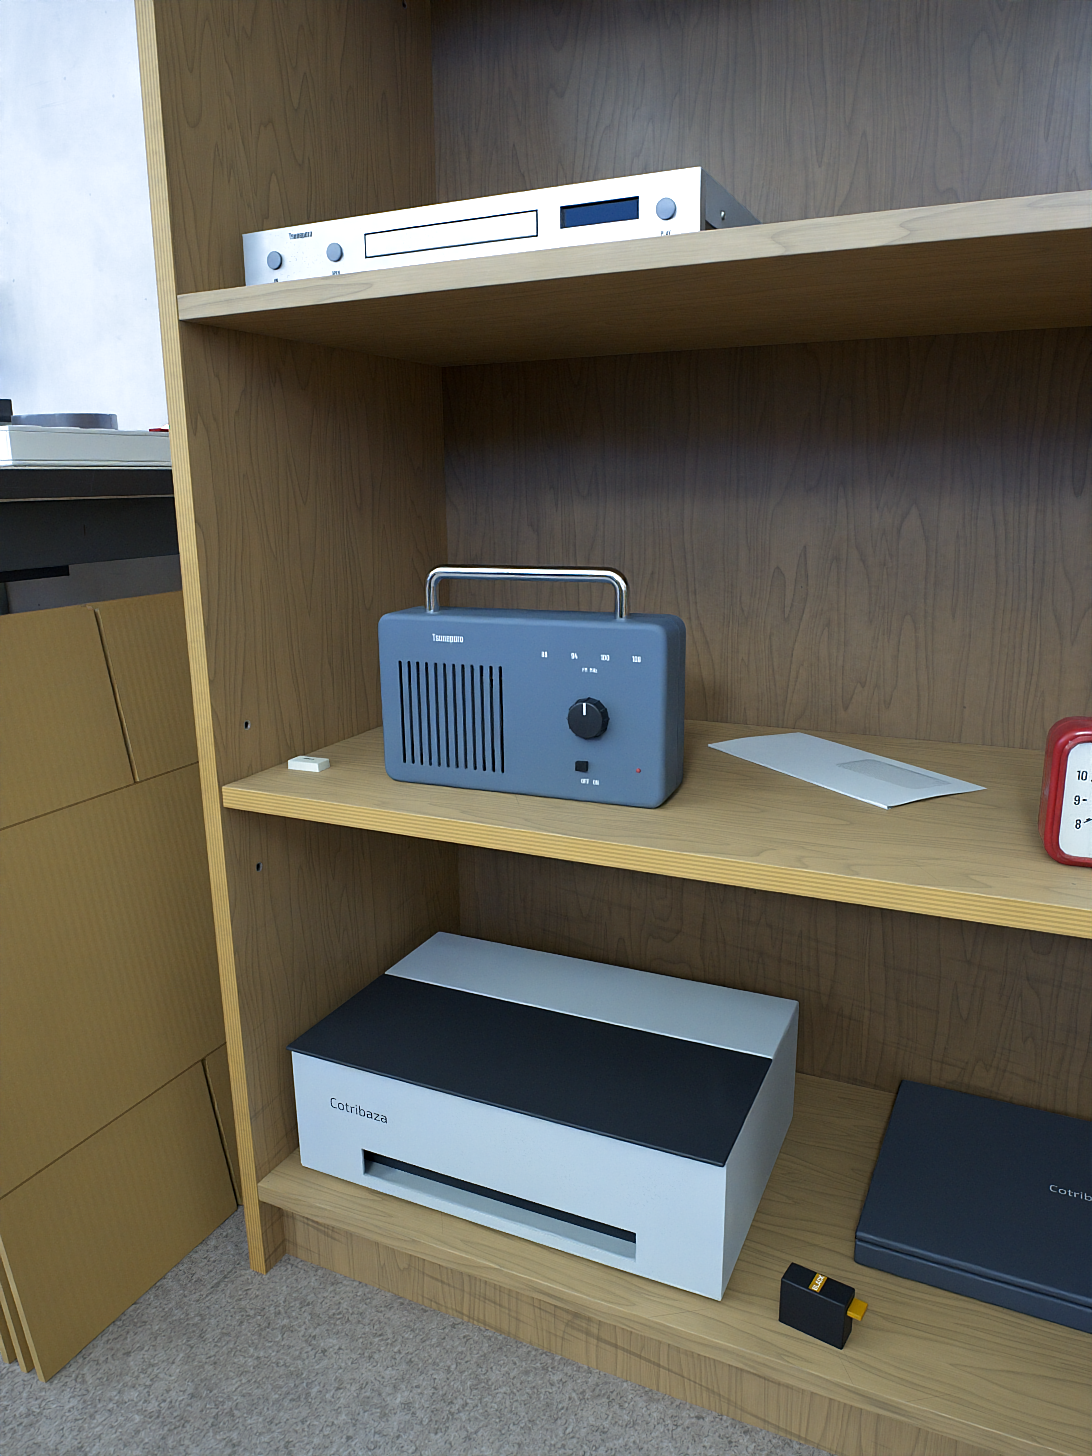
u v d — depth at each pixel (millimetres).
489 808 777
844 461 944
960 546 917
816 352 933
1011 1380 711
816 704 1004
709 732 1003
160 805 996
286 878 935
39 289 1337
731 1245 798
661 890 1121
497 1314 881
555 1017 957
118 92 1216
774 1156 936
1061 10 797
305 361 894
